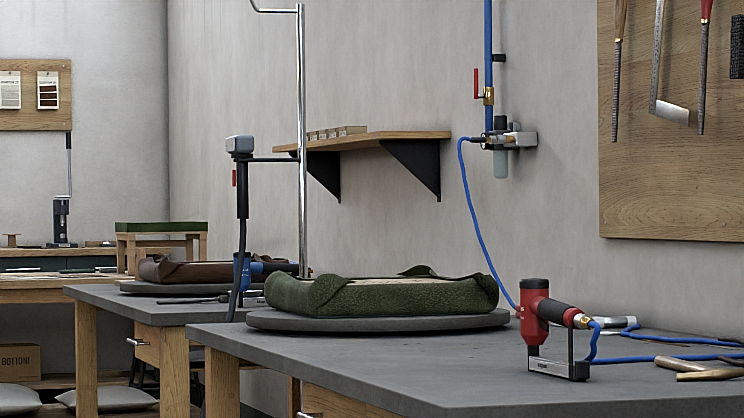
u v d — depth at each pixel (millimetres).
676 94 4040
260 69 8019
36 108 10011
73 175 10083
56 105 10020
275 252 7785
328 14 6918
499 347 3690
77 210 10089
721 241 3847
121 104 10156
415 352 3588
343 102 6729
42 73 10004
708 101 3893
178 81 9908
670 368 3154
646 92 4188
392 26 6133
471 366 3265
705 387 2852
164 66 10221
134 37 10176
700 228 3935
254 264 5253
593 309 4539
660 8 4051
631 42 4264
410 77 5949
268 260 5965
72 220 10081
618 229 4345
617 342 3788
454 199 5542
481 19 5296
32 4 10025
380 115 6278
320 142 6173
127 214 10163
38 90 9997
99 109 10123
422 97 5831
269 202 7882
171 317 5030
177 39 9923
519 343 3789
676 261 4090
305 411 3552
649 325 4229
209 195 9130
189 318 5044
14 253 9304
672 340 3758
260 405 8089
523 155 4987
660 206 4124
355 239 6594
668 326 4133
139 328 5462
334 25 6837
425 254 5819
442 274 5659
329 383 3220
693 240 3971
